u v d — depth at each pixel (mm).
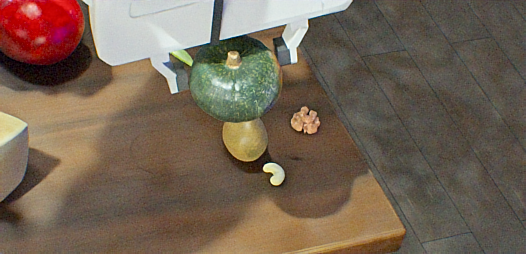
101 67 1288
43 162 1183
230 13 931
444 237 2471
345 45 2826
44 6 1226
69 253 1114
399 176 2566
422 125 2687
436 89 2778
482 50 2905
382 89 2744
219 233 1162
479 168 2627
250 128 1201
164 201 1177
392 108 2707
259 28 947
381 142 2627
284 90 1316
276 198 1206
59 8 1233
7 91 1240
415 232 2466
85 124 1228
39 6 1224
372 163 2578
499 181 2611
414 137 2656
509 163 2655
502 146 2688
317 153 1259
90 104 1248
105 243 1129
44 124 1218
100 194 1169
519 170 2645
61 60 1260
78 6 1262
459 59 2866
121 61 933
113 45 921
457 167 2617
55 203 1151
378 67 2794
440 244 2456
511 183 2613
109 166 1195
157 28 922
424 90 2768
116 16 906
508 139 2707
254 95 953
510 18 3010
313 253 1172
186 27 928
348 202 1220
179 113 1263
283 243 1168
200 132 1249
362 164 1260
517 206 2569
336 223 1198
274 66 967
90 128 1225
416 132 2668
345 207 1215
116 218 1152
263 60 962
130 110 1253
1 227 1120
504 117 2755
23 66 1268
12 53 1234
